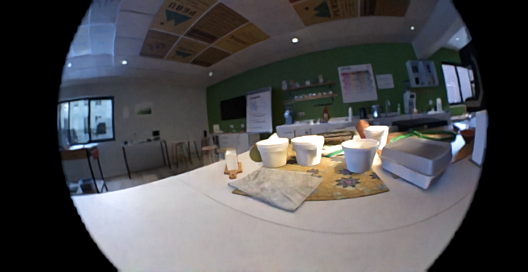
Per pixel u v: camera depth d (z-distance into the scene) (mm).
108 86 1576
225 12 1353
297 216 201
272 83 3451
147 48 1445
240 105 3889
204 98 4808
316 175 356
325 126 2313
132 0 393
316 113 2962
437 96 1356
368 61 2279
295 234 155
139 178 1917
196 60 2557
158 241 95
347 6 1237
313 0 1234
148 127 2858
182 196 264
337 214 182
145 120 2780
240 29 1825
